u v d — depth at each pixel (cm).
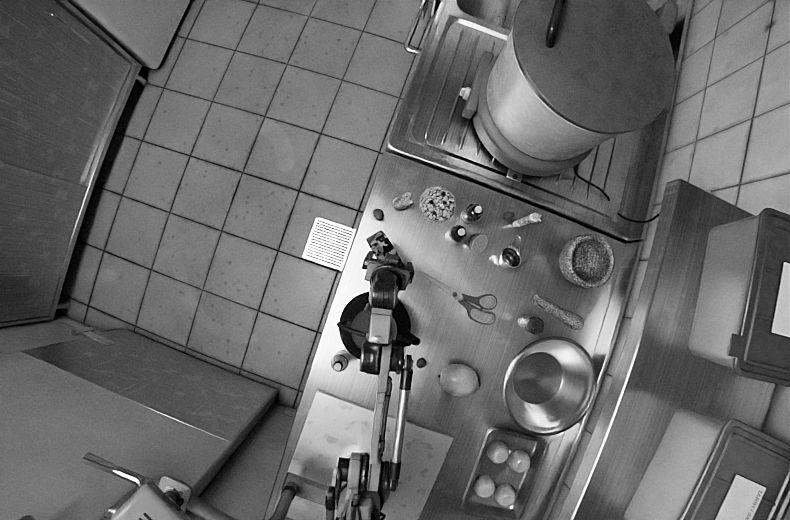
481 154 93.6
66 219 151.3
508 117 76.2
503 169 93.8
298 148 178.7
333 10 180.7
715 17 81.0
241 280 176.3
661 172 89.3
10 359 104.3
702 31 84.8
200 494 94.0
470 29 94.2
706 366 45.5
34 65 116.0
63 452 78.1
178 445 100.7
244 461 118.8
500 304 92.8
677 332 45.3
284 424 157.3
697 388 45.3
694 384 45.3
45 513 61.7
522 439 92.2
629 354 45.9
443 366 91.8
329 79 179.9
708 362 45.5
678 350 45.3
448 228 92.5
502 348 92.6
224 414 130.2
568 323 90.5
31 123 122.5
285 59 179.1
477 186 93.0
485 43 94.3
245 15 178.5
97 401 103.7
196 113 176.5
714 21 81.1
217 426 120.1
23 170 123.3
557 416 88.5
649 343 45.0
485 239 90.4
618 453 44.6
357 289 91.2
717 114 73.3
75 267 172.0
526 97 65.5
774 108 59.3
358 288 91.2
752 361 36.4
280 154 178.2
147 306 173.7
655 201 89.0
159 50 167.0
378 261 70.3
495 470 91.7
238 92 177.7
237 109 177.5
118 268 173.2
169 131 175.7
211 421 121.7
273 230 177.5
